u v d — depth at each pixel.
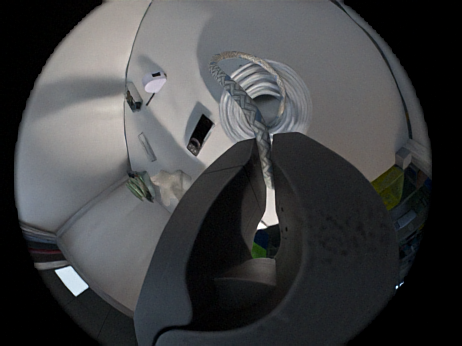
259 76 0.106
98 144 0.323
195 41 0.120
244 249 0.057
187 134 0.281
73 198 0.256
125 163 0.632
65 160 0.159
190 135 0.279
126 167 0.665
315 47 0.060
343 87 0.076
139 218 0.657
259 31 0.079
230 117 0.160
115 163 0.524
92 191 0.408
